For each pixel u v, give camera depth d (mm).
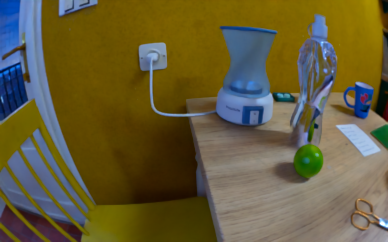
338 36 536
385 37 503
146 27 493
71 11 419
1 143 215
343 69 611
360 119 403
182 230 484
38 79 490
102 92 565
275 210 208
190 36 520
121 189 765
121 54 520
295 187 237
